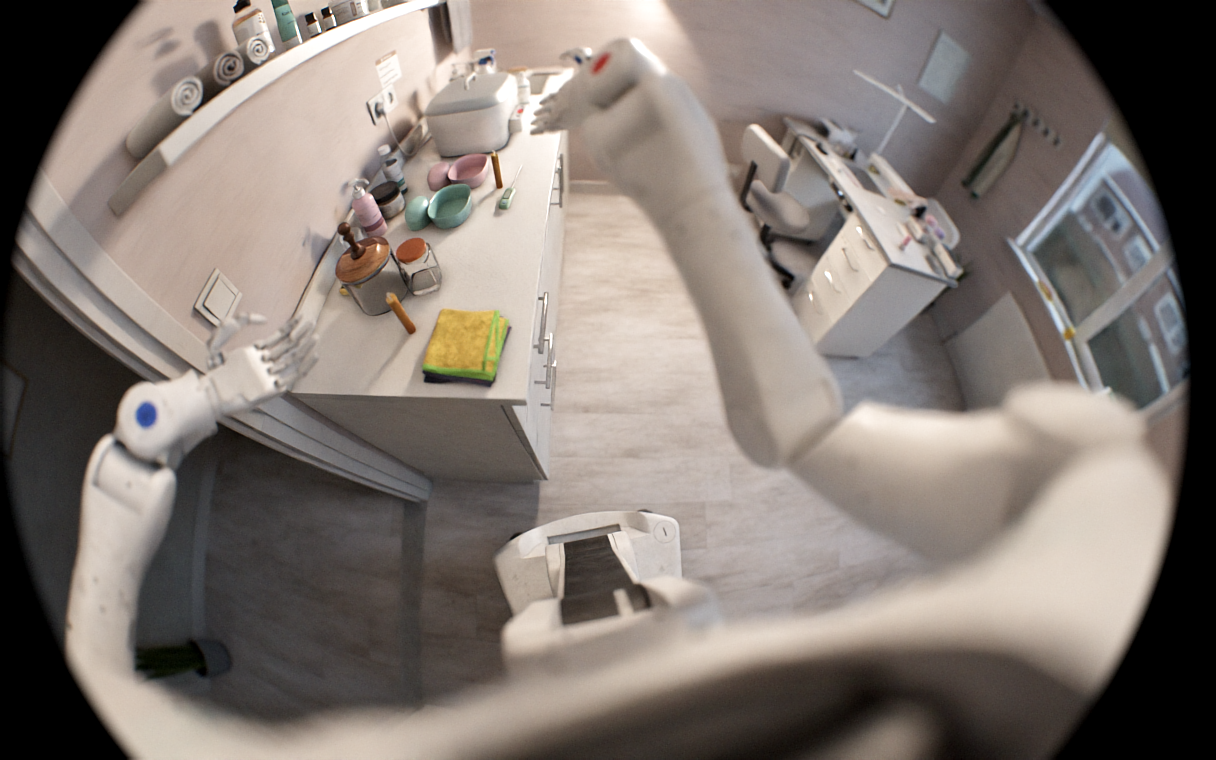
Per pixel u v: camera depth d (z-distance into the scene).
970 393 1.544
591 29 1.140
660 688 0.093
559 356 1.608
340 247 0.675
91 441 0.411
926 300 1.117
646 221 2.037
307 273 0.600
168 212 0.215
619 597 0.386
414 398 0.569
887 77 1.023
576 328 1.675
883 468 0.173
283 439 0.549
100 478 0.090
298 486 1.276
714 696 0.079
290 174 0.471
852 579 1.180
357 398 0.574
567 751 0.060
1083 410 0.052
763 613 1.144
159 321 0.238
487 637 1.091
